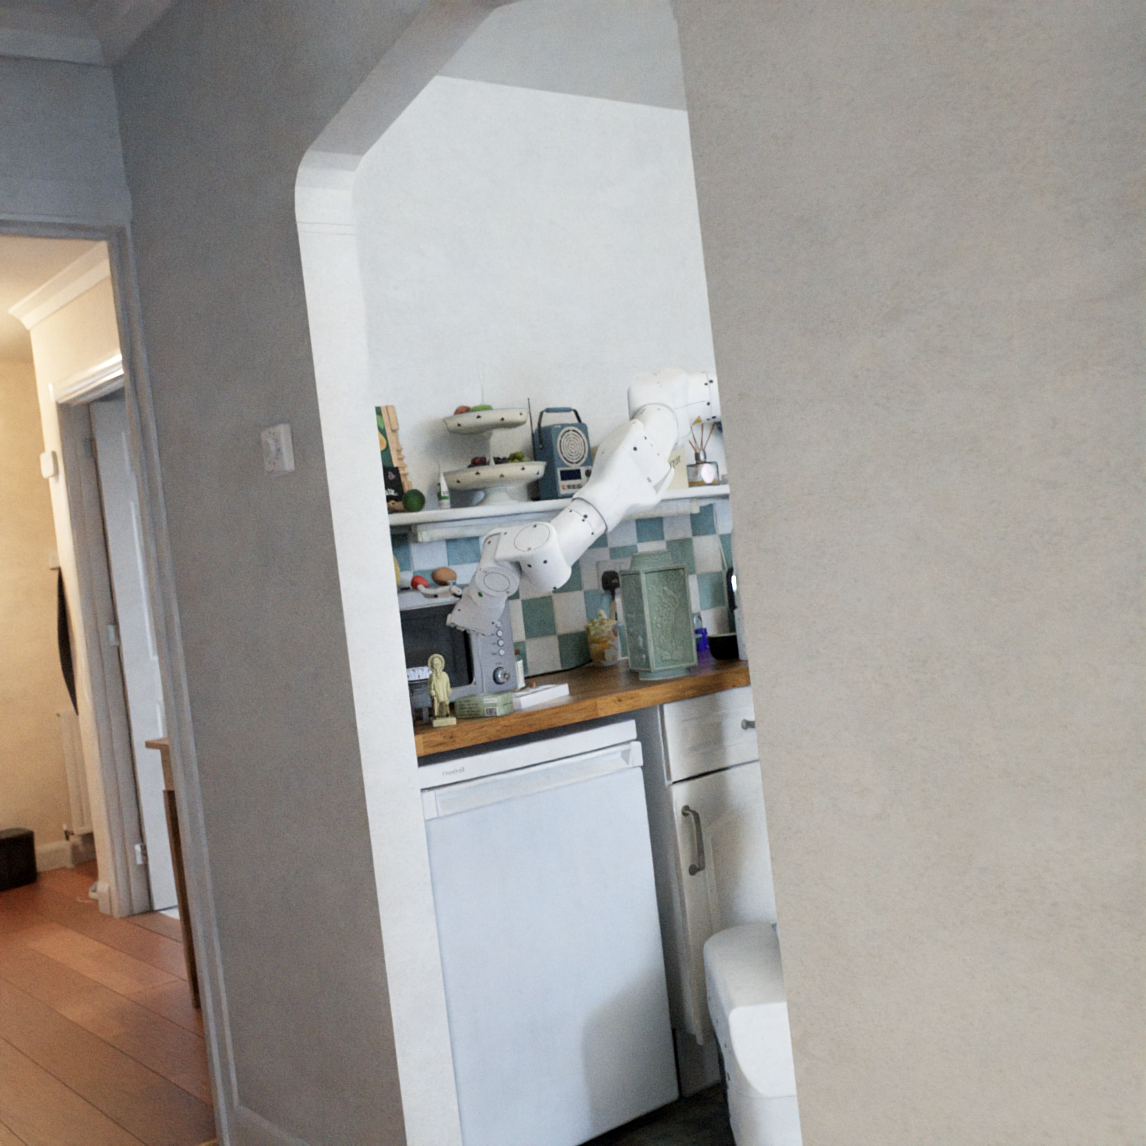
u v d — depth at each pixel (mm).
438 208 3344
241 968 2854
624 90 3634
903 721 1420
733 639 3264
